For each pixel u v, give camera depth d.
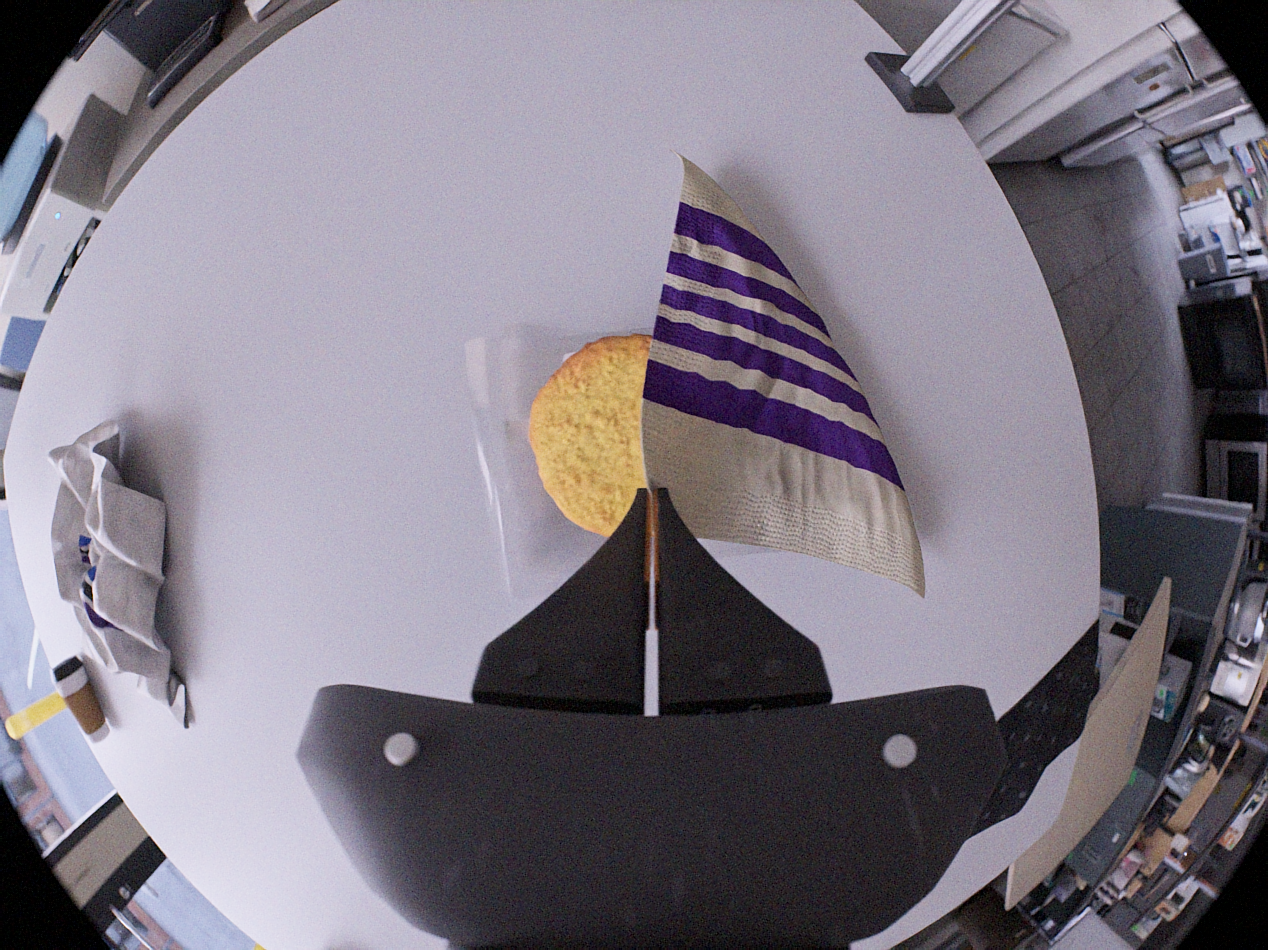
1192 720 0.481
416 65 0.174
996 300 0.219
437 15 0.170
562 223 0.194
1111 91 0.352
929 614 0.228
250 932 0.200
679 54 0.190
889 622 0.225
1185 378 1.449
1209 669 0.436
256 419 0.184
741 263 0.178
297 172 0.173
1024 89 0.628
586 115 0.190
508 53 0.180
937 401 0.219
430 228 0.188
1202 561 0.621
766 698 0.073
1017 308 0.222
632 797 0.050
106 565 0.131
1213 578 0.528
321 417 0.189
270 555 0.190
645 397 0.159
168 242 0.161
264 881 0.200
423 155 0.183
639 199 0.196
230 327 0.177
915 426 0.218
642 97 0.191
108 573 0.131
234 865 0.195
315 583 0.194
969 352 0.219
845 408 0.193
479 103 0.183
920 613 0.227
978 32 0.115
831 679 0.224
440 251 0.189
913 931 0.284
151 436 0.173
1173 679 0.700
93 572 0.130
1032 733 0.247
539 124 0.188
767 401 0.182
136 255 0.154
